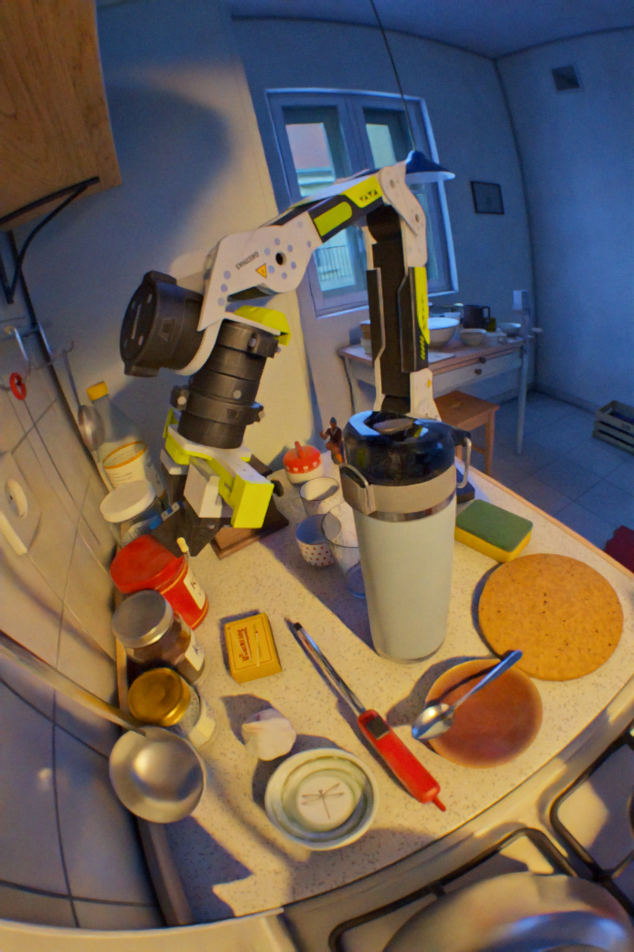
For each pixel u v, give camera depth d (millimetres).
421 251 412
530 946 62
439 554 273
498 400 2812
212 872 200
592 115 1157
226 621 457
